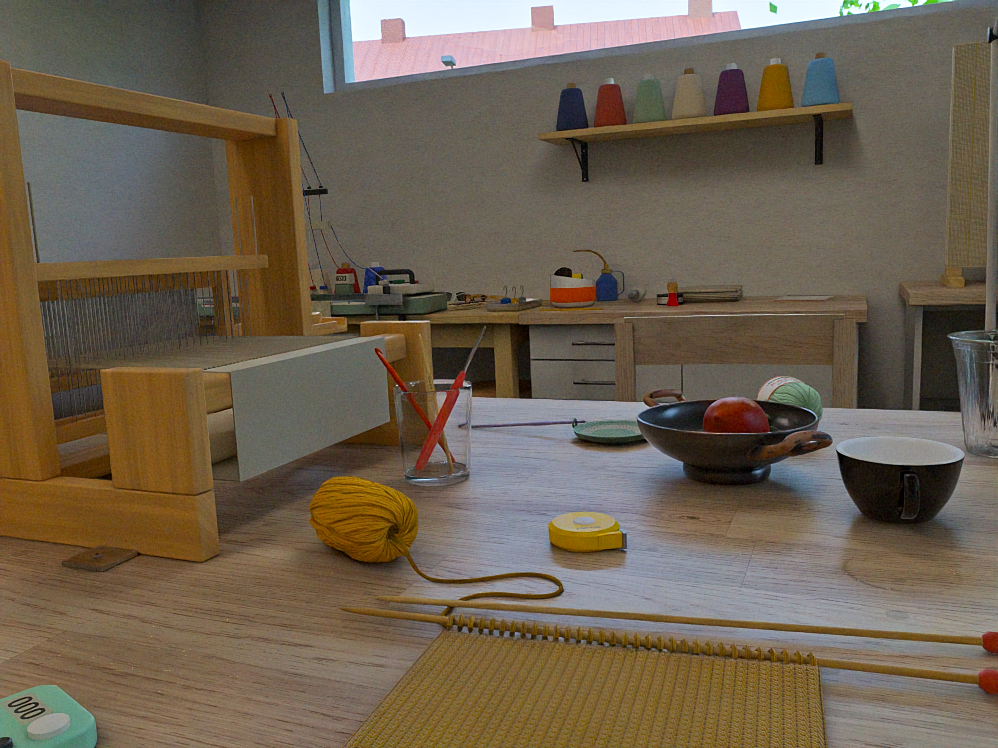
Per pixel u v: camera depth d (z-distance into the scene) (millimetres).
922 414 1001
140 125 835
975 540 592
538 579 557
